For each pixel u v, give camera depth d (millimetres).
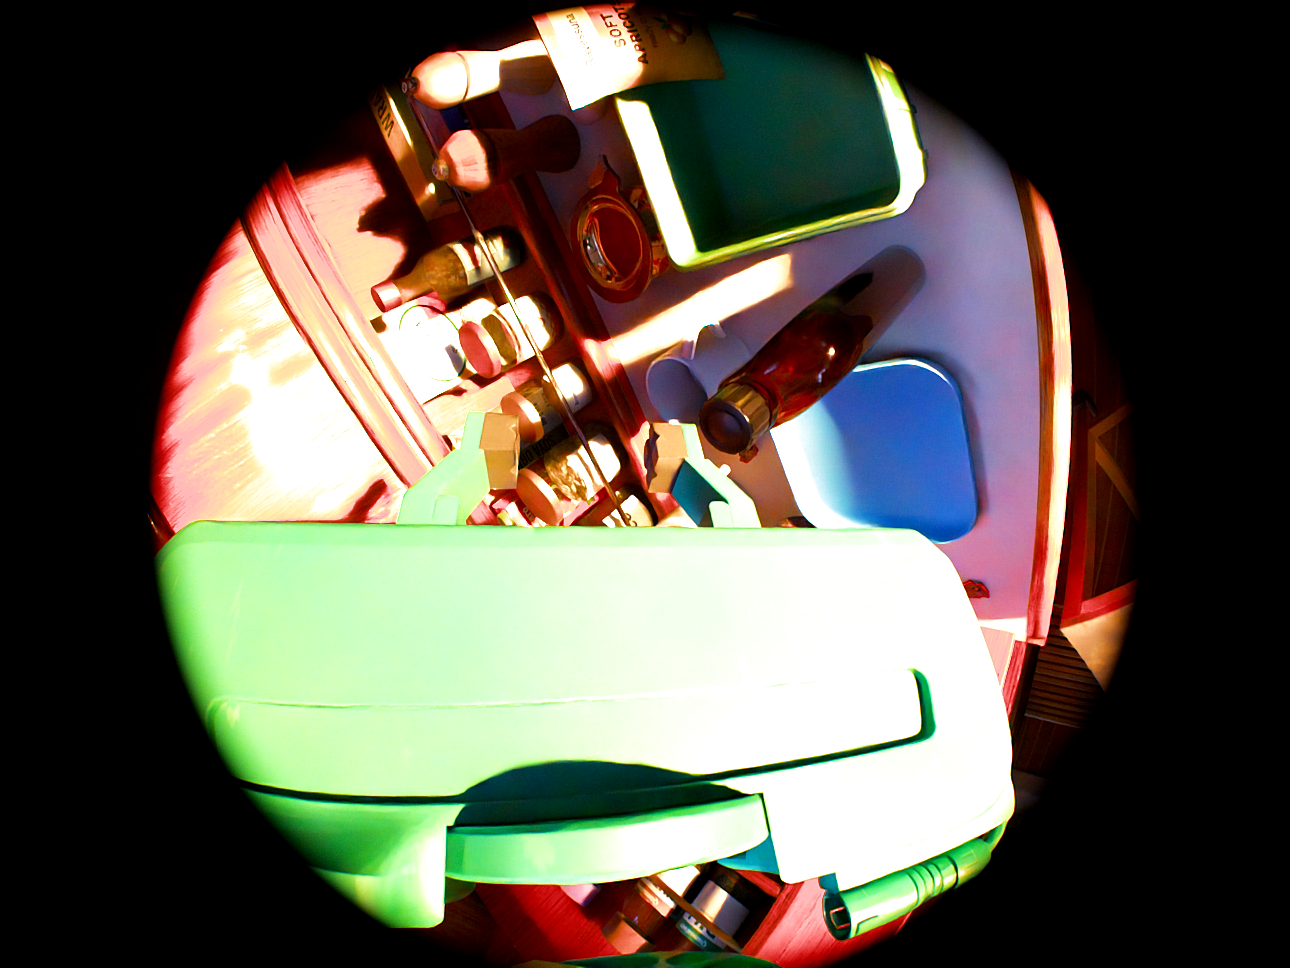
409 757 67
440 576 84
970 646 97
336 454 365
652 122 282
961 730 84
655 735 77
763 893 288
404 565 84
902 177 195
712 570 97
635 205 383
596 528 99
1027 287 243
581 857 52
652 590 91
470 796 66
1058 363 227
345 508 373
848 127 251
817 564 104
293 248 309
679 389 454
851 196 278
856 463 414
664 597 91
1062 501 272
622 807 67
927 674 91
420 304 562
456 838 58
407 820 59
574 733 75
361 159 548
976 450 330
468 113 393
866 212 217
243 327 311
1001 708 90
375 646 74
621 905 341
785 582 99
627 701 80
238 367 313
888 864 78
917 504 395
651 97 277
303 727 66
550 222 465
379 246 588
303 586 77
